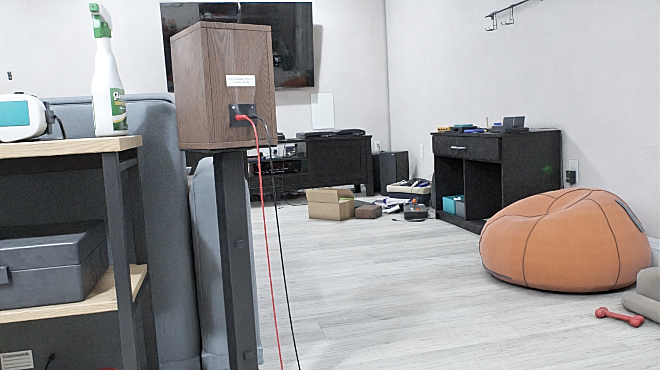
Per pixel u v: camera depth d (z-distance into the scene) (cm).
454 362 151.2
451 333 171.7
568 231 197.1
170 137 124.6
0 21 464.3
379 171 513.9
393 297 209.9
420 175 484.7
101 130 103.5
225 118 99.1
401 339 169.3
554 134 280.0
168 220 125.9
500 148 275.5
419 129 478.6
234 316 110.0
